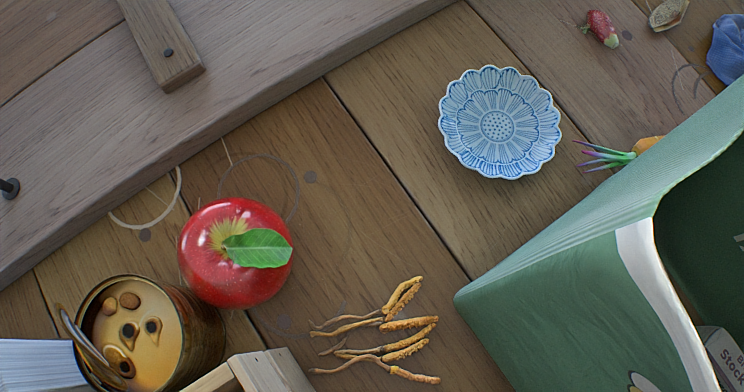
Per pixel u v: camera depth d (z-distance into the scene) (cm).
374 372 32.5
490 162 35.9
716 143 9.8
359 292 34.1
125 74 36.0
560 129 37.9
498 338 27.5
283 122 38.0
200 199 36.1
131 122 34.7
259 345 32.9
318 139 37.5
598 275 10.6
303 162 37.0
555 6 41.6
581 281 11.7
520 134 36.9
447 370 32.5
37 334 32.7
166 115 34.9
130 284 27.7
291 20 37.3
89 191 33.1
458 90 37.1
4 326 32.8
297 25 37.2
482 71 37.2
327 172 36.7
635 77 39.5
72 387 25.3
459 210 35.9
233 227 29.2
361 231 35.4
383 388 32.1
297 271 34.5
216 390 21.4
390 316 33.2
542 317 17.7
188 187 36.4
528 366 25.7
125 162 33.8
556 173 36.8
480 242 35.2
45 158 33.9
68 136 34.4
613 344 13.5
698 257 30.8
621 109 38.5
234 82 35.7
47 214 32.5
